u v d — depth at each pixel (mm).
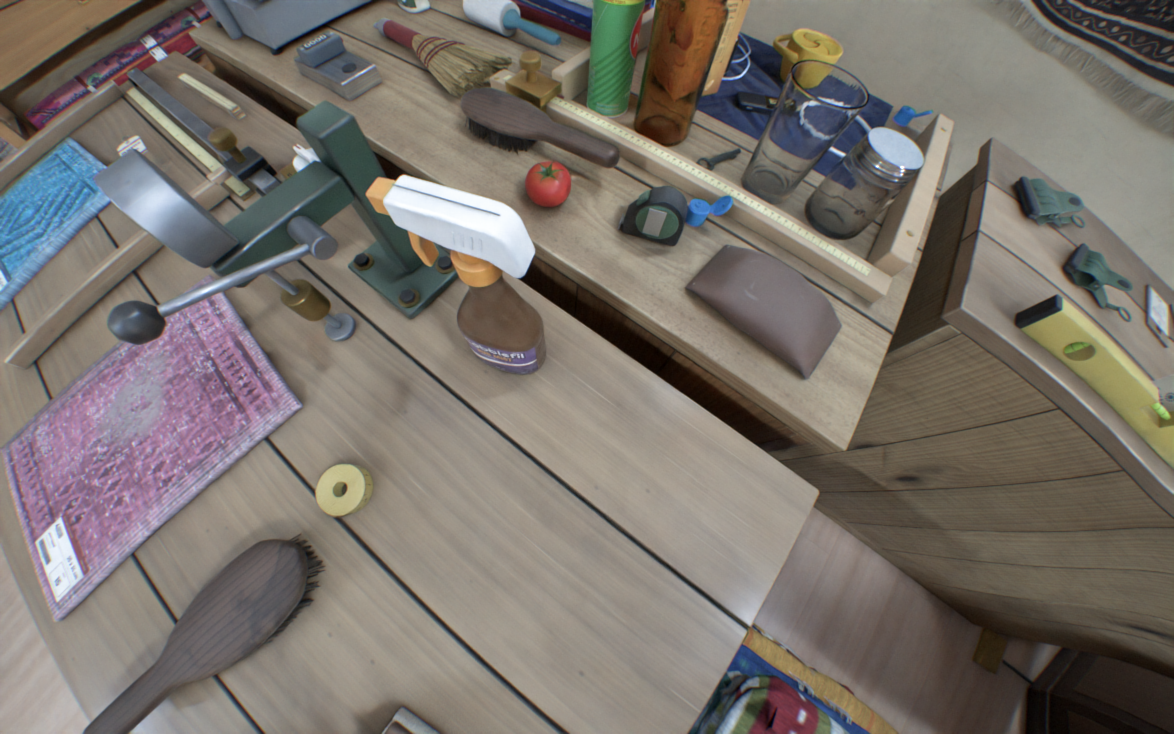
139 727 247
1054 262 403
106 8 934
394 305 408
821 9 1213
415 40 560
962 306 368
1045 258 405
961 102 1132
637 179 478
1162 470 292
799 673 450
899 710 854
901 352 467
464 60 527
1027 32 838
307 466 346
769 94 565
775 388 368
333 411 368
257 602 262
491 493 342
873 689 881
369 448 355
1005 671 869
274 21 548
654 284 413
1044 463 415
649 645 296
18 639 823
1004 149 494
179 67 624
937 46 1061
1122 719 588
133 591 293
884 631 940
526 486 346
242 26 587
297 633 291
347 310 414
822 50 515
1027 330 352
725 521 336
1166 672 456
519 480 347
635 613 306
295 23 575
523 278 542
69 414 345
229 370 372
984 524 589
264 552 278
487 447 359
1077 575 484
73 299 382
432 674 284
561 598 310
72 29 892
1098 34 684
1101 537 401
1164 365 348
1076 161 970
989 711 826
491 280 238
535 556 322
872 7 1105
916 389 493
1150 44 631
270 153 516
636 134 480
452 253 228
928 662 901
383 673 283
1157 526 316
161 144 531
